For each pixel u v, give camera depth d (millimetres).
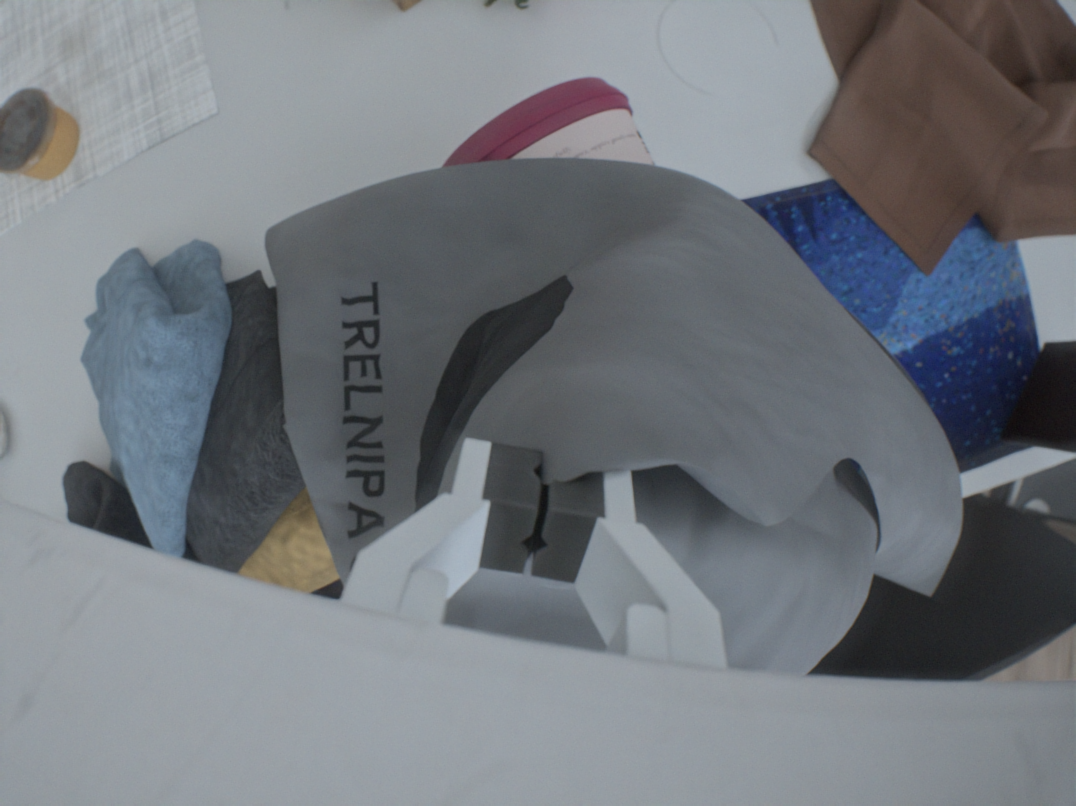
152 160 435
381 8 383
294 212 397
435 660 60
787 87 301
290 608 67
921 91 261
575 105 239
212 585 70
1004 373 252
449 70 368
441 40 370
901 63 264
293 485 318
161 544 331
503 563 100
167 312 343
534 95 244
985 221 253
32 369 465
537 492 94
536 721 53
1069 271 235
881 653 256
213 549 348
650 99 328
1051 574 215
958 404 263
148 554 75
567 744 51
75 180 456
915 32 252
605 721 52
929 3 250
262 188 405
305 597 69
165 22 436
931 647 236
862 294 286
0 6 506
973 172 251
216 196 416
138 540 354
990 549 266
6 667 58
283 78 404
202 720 55
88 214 453
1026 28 234
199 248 389
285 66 404
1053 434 208
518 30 354
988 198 249
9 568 71
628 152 245
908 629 259
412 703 56
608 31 336
